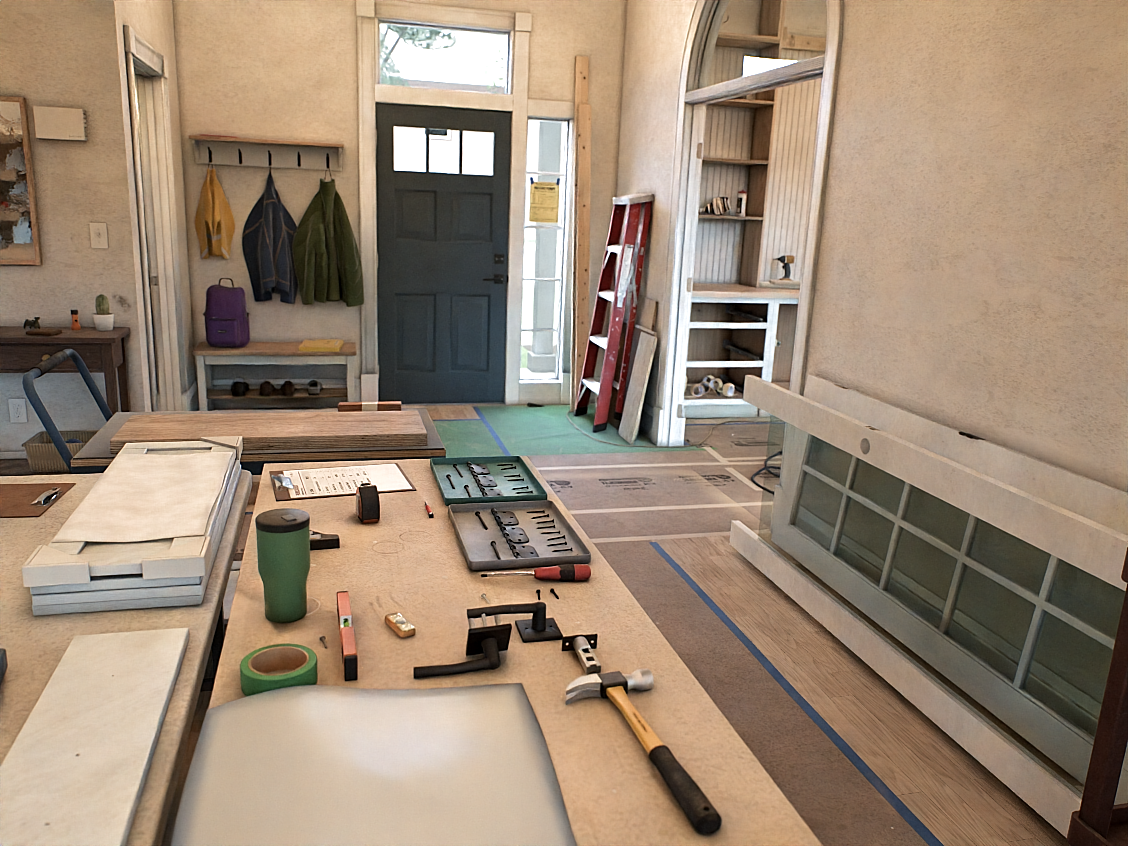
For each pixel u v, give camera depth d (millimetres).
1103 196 2399
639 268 5756
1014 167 2705
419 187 6073
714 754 1158
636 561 3794
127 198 4121
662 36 5480
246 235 5870
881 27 3334
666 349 5492
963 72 2912
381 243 6101
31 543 1779
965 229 2918
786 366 7092
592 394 6741
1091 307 2444
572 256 6298
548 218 6410
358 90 5812
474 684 1299
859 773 2421
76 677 1271
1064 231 2528
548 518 1981
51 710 1190
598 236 6466
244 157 5741
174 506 1774
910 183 3187
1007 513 2313
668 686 1317
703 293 6098
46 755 1097
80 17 3902
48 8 3865
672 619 3275
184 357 5447
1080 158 2469
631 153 6080
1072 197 2498
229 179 5769
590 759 1136
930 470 2606
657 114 5590
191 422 2658
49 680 1262
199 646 1409
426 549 1788
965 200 2915
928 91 3082
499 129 6110
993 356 2807
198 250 5827
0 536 1807
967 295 2915
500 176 6189
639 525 4221
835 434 3093
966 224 2913
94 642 1370
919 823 2232
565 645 1405
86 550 1563
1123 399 2352
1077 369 2494
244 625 1445
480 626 1476
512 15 5930
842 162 3602
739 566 3789
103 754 1103
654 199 5672
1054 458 2579
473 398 6533
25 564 1459
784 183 6715
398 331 6290
